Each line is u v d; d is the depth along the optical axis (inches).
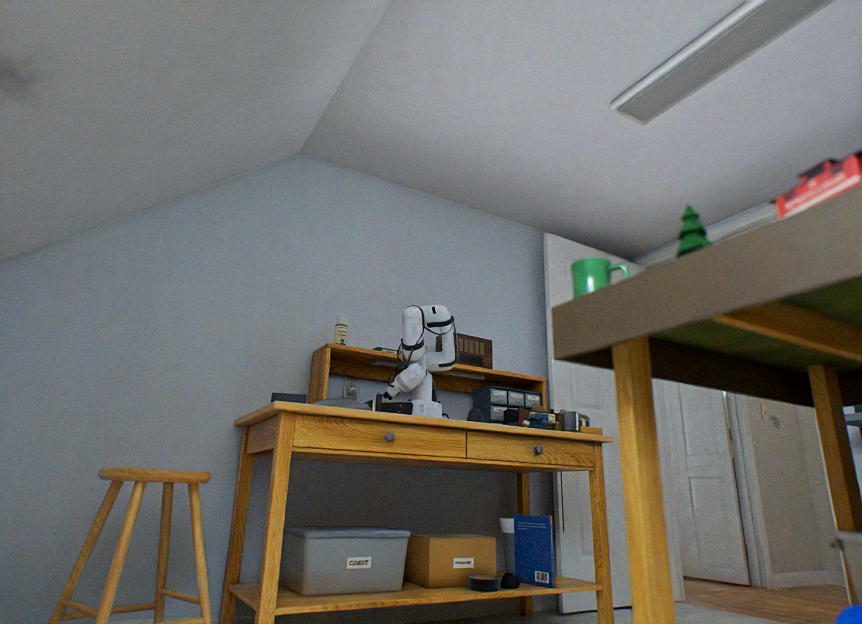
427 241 117.85
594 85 88.37
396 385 82.82
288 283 99.54
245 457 84.79
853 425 94.93
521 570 89.42
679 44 80.03
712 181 113.73
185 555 80.70
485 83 88.58
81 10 45.67
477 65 84.93
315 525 91.12
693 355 51.76
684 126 97.39
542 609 108.38
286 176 104.82
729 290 31.45
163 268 89.35
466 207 125.94
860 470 97.24
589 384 123.44
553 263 127.00
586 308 41.04
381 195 114.84
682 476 169.87
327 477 94.15
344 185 110.88
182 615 78.64
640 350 42.77
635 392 41.26
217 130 79.45
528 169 111.35
